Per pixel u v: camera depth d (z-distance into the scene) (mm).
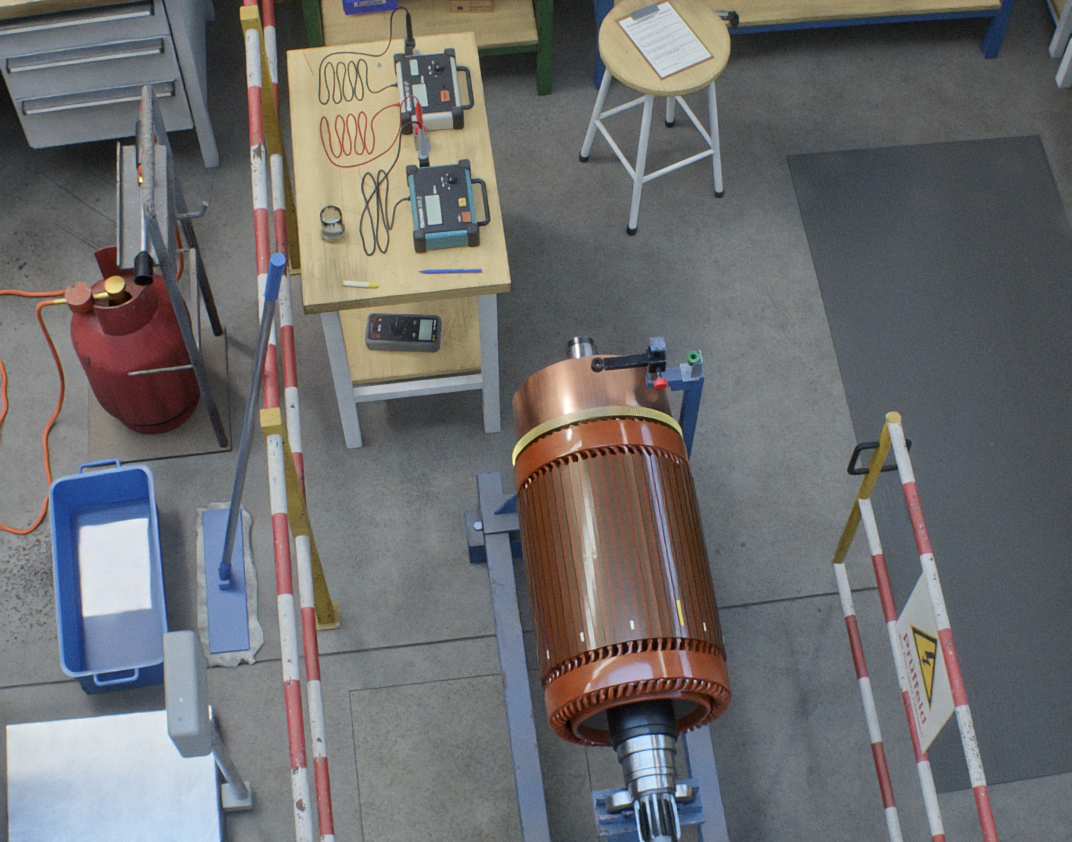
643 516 3300
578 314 4719
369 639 4279
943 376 4631
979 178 4941
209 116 5034
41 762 4037
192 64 4537
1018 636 4282
